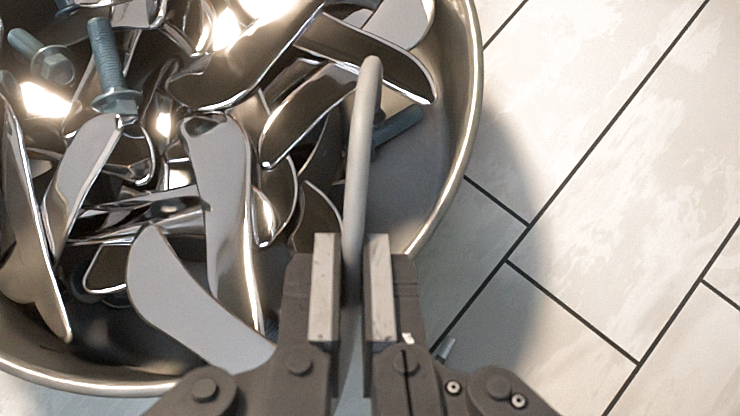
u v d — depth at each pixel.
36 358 0.216
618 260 0.291
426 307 0.288
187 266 0.298
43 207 0.235
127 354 0.286
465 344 0.283
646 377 0.275
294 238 0.245
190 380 0.117
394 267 0.151
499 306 0.287
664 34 0.325
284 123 0.245
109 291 0.232
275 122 0.246
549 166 0.306
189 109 0.265
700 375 0.274
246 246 0.217
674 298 0.285
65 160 0.225
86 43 0.281
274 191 0.240
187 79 0.253
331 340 0.128
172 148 0.251
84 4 0.227
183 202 0.236
